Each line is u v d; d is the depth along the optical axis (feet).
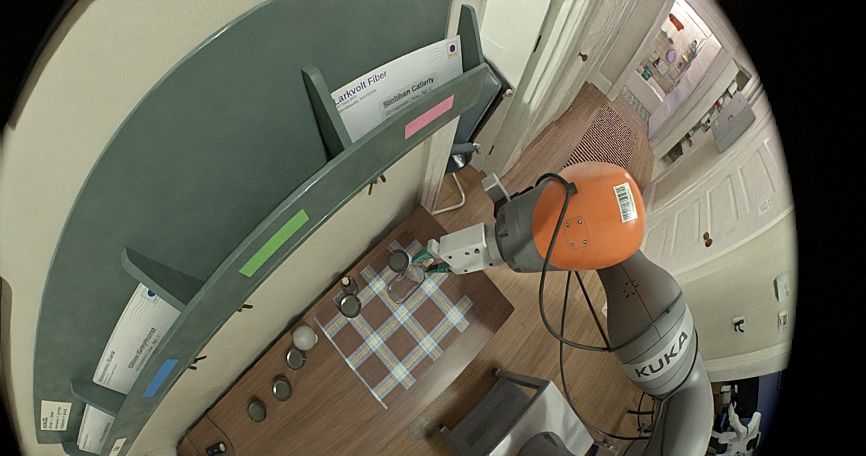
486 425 3.437
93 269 0.422
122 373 0.686
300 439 1.941
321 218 1.040
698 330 2.090
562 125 6.074
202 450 1.849
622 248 0.647
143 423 0.800
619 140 6.062
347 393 2.055
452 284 2.269
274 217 0.811
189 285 0.841
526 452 2.262
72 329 0.376
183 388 1.464
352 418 1.998
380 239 2.647
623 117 6.481
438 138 1.771
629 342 0.690
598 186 0.658
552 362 4.477
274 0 0.405
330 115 0.768
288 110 0.755
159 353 0.693
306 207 0.906
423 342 2.149
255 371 2.096
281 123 0.775
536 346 4.579
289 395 1.912
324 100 0.725
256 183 0.888
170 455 1.791
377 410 2.015
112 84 0.232
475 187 5.467
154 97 0.354
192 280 0.887
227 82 0.507
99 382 0.569
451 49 0.985
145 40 0.237
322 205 0.977
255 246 0.825
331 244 1.888
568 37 1.962
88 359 0.491
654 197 4.702
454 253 1.249
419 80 1.016
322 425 1.980
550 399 2.510
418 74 0.990
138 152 0.408
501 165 4.954
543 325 4.679
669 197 3.805
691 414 0.424
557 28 1.966
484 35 2.865
